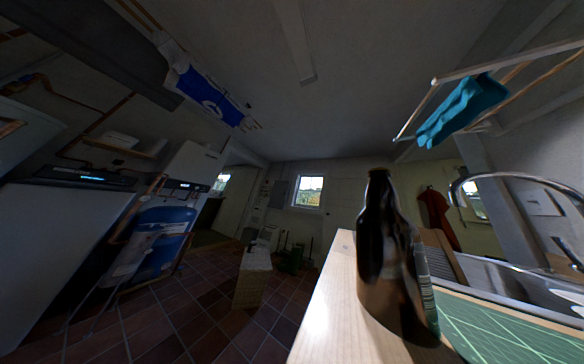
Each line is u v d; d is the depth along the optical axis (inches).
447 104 14.92
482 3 18.61
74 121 30.66
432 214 45.45
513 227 16.18
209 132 60.63
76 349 19.98
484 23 20.40
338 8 20.83
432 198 49.82
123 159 37.43
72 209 22.44
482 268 13.67
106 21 19.12
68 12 16.51
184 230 40.87
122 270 25.60
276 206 80.86
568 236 12.58
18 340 18.99
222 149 65.73
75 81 30.64
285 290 39.68
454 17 20.20
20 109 18.58
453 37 22.37
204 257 53.20
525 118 15.30
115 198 26.60
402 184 52.96
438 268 14.34
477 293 6.53
